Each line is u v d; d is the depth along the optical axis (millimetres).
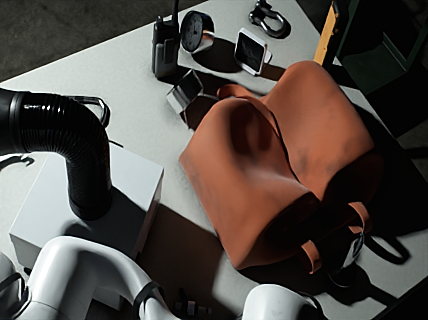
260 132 1176
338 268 1080
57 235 947
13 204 1080
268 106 1219
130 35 1334
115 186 1008
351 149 1117
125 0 2703
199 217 1124
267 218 1034
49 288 607
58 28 2557
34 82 1227
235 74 1321
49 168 1007
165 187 1146
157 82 1276
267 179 1102
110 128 1197
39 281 613
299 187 1096
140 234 981
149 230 1082
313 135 1184
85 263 637
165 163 1174
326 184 1109
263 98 1275
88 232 958
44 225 952
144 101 1245
